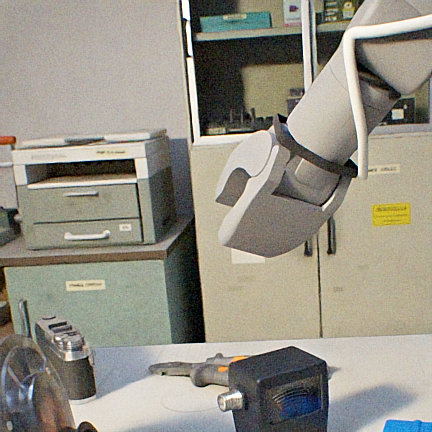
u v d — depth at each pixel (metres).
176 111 2.616
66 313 2.203
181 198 2.710
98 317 2.201
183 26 2.084
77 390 0.733
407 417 0.661
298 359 0.603
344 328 2.341
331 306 2.321
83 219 2.168
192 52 2.153
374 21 0.529
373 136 2.173
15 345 0.476
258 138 0.641
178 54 2.556
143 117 2.629
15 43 2.577
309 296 2.316
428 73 0.542
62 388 0.536
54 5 2.532
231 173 0.678
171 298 2.220
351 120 0.582
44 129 2.662
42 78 2.608
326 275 2.292
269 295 2.322
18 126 2.665
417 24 0.518
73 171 2.427
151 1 2.509
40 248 2.218
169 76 2.581
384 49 0.538
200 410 0.705
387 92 0.572
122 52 2.565
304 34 2.104
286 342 0.880
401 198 2.206
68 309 2.199
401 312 2.314
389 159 2.173
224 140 2.224
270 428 0.584
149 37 2.545
